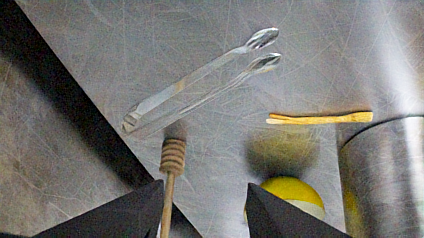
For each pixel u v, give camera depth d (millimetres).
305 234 98
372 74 278
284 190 362
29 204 263
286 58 270
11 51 262
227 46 264
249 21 246
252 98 306
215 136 349
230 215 487
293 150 362
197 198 452
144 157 384
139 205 114
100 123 369
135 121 326
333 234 98
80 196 324
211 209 475
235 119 328
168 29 254
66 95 321
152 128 297
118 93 308
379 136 316
